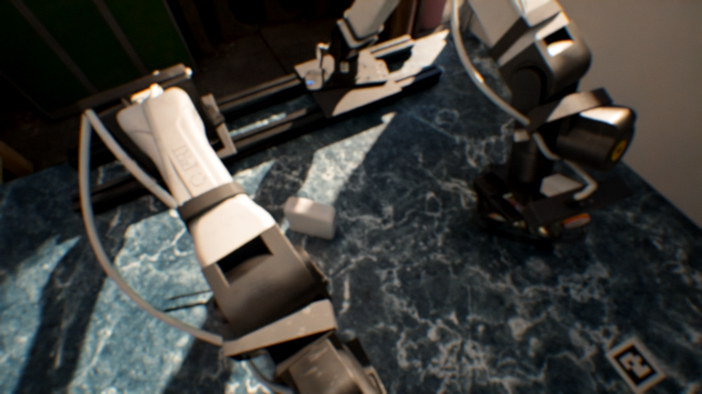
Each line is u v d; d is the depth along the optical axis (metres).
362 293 0.580
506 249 0.618
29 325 0.559
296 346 0.249
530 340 0.538
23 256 0.623
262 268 0.243
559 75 0.347
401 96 0.817
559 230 0.589
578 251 0.614
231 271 0.249
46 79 1.732
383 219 0.653
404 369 0.519
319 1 2.284
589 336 0.540
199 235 0.252
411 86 0.804
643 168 0.684
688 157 0.607
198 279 0.596
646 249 0.614
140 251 0.625
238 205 0.264
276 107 0.812
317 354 0.239
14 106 1.988
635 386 0.503
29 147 1.825
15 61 1.609
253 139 0.709
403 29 1.872
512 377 0.512
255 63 2.162
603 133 0.346
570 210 0.387
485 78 0.856
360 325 0.553
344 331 0.548
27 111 1.966
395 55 0.880
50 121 1.922
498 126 0.772
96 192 0.650
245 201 0.269
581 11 0.671
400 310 0.564
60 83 1.778
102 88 1.903
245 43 2.270
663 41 0.573
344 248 0.623
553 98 0.390
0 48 1.543
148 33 1.796
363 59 0.829
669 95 0.596
